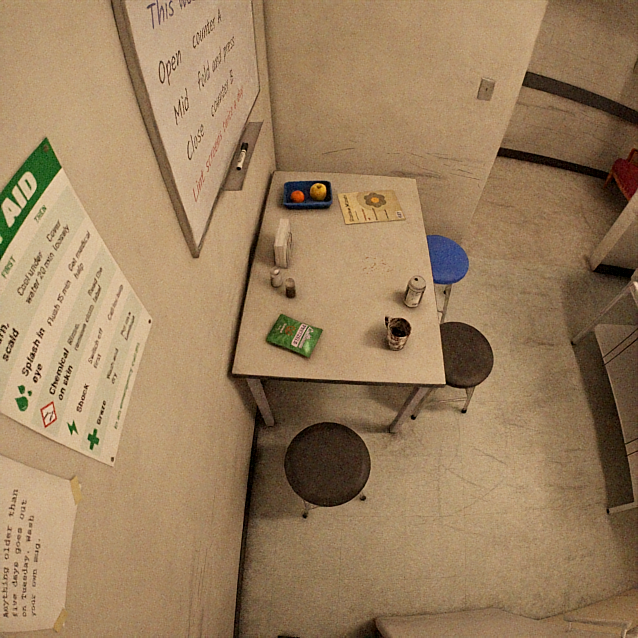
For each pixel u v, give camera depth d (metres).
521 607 1.365
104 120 0.434
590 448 1.774
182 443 0.838
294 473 1.319
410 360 1.250
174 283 0.764
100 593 0.436
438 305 2.265
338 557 1.543
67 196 0.386
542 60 2.279
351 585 1.475
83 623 0.370
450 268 1.825
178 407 0.814
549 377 2.010
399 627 1.163
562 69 2.295
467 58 1.338
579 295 2.334
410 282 1.274
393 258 1.483
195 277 0.891
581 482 1.677
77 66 0.341
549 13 1.891
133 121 0.512
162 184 0.656
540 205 2.828
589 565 1.431
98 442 0.485
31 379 0.347
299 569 1.513
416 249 1.512
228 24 0.828
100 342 0.494
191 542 0.873
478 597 1.416
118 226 0.522
